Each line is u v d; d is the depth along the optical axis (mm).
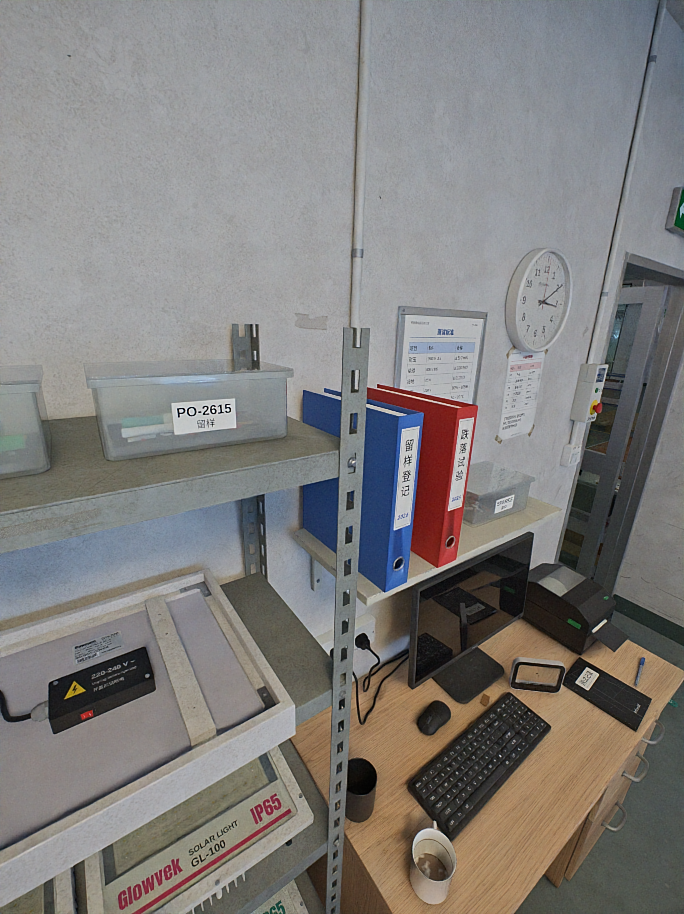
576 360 1464
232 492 407
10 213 509
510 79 919
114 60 523
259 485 423
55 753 463
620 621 2568
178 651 589
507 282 1116
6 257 519
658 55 1235
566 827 862
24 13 464
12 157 495
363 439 484
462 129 881
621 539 2503
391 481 624
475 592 1145
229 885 650
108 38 513
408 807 897
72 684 527
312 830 729
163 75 557
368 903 855
